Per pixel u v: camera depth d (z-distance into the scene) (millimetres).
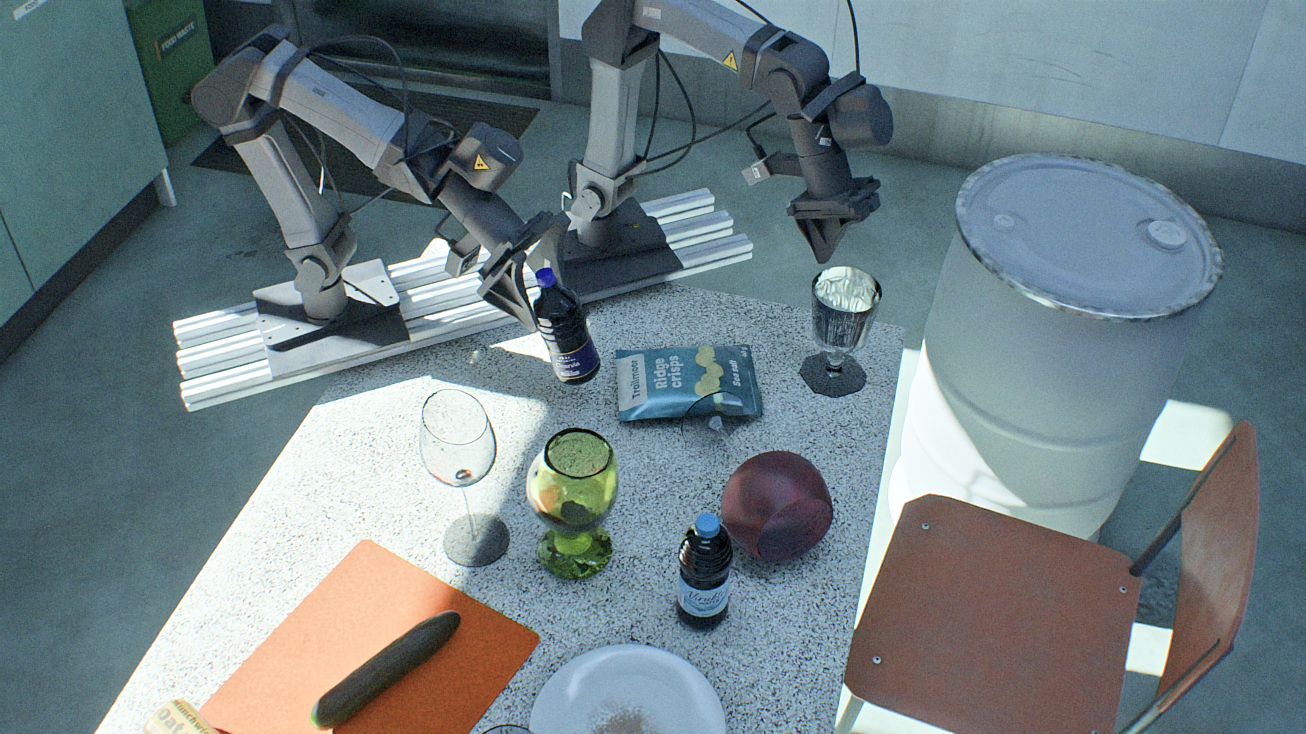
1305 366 2572
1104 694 1397
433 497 1284
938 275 2816
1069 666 1434
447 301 1544
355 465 1318
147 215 2939
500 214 1269
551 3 3218
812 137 1251
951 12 2907
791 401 1425
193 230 2896
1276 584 2057
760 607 1178
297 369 1394
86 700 1792
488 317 1502
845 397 1432
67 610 1938
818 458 1349
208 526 2121
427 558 1215
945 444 1904
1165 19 2739
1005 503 1869
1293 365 2574
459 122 3344
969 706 1385
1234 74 2777
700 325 1536
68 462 2231
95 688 1813
